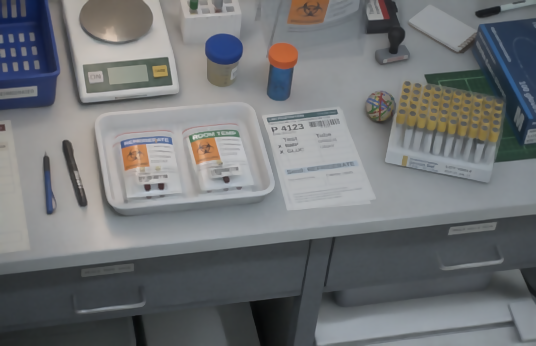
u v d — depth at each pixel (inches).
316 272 91.33
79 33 92.92
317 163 89.46
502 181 89.93
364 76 95.56
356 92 94.39
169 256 86.64
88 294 87.64
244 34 97.38
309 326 95.73
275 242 86.04
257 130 89.10
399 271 93.23
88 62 91.19
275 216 86.07
